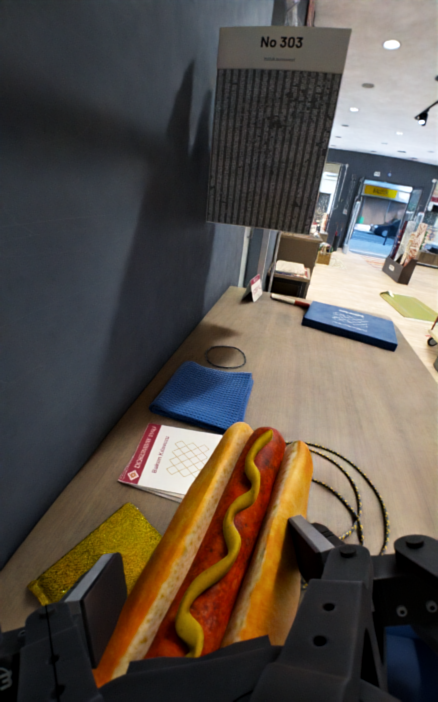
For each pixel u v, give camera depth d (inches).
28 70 5.88
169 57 11.59
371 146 257.14
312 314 30.41
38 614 2.41
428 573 2.12
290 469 4.94
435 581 2.04
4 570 8.43
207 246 25.21
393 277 217.20
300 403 18.38
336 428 16.57
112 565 3.75
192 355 22.42
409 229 207.23
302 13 52.96
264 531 4.10
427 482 13.40
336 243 309.56
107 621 3.13
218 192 18.36
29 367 8.71
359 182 306.70
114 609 3.41
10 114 5.89
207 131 18.60
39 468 9.99
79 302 10.48
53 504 10.91
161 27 10.27
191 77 14.20
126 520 10.13
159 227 15.42
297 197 17.20
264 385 19.78
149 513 11.15
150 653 2.94
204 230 23.31
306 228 18.01
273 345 25.17
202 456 13.73
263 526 4.33
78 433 12.14
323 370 22.24
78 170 8.69
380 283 200.63
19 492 9.11
